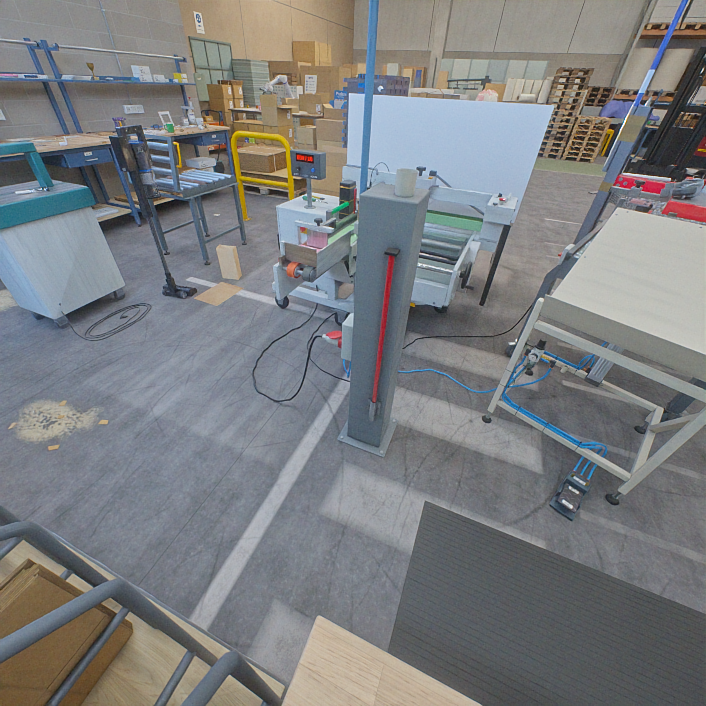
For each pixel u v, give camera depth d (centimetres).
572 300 133.4
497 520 143.2
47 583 61.3
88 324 242.4
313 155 201.8
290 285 178.5
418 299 196.8
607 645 111.7
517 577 126.2
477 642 111.0
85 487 147.4
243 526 137.2
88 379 199.1
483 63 1111.6
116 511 139.9
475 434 178.6
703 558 134.5
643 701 101.6
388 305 113.9
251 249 361.0
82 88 369.1
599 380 182.2
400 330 128.0
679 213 146.3
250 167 511.5
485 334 252.3
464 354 232.2
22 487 146.3
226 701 93.6
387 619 115.1
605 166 188.4
